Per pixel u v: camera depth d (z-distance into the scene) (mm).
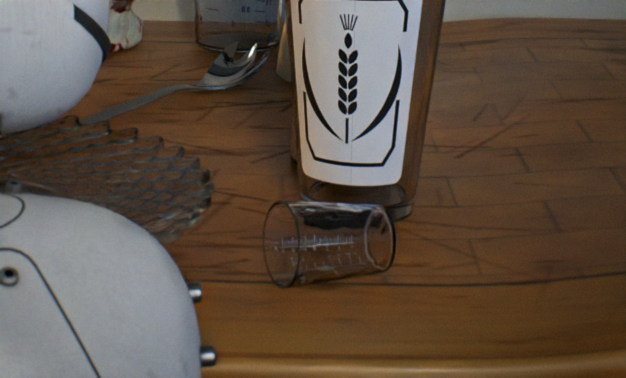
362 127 765
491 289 705
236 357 628
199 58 1117
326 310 677
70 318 336
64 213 361
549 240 760
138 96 1011
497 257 743
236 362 626
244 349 634
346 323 664
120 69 1080
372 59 755
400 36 755
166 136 926
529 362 630
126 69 1080
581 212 794
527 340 648
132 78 1055
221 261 731
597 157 882
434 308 683
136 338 341
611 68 1084
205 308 675
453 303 689
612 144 906
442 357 632
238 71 1054
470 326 664
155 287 353
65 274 342
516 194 829
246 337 646
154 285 353
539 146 908
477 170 873
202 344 638
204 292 693
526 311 679
